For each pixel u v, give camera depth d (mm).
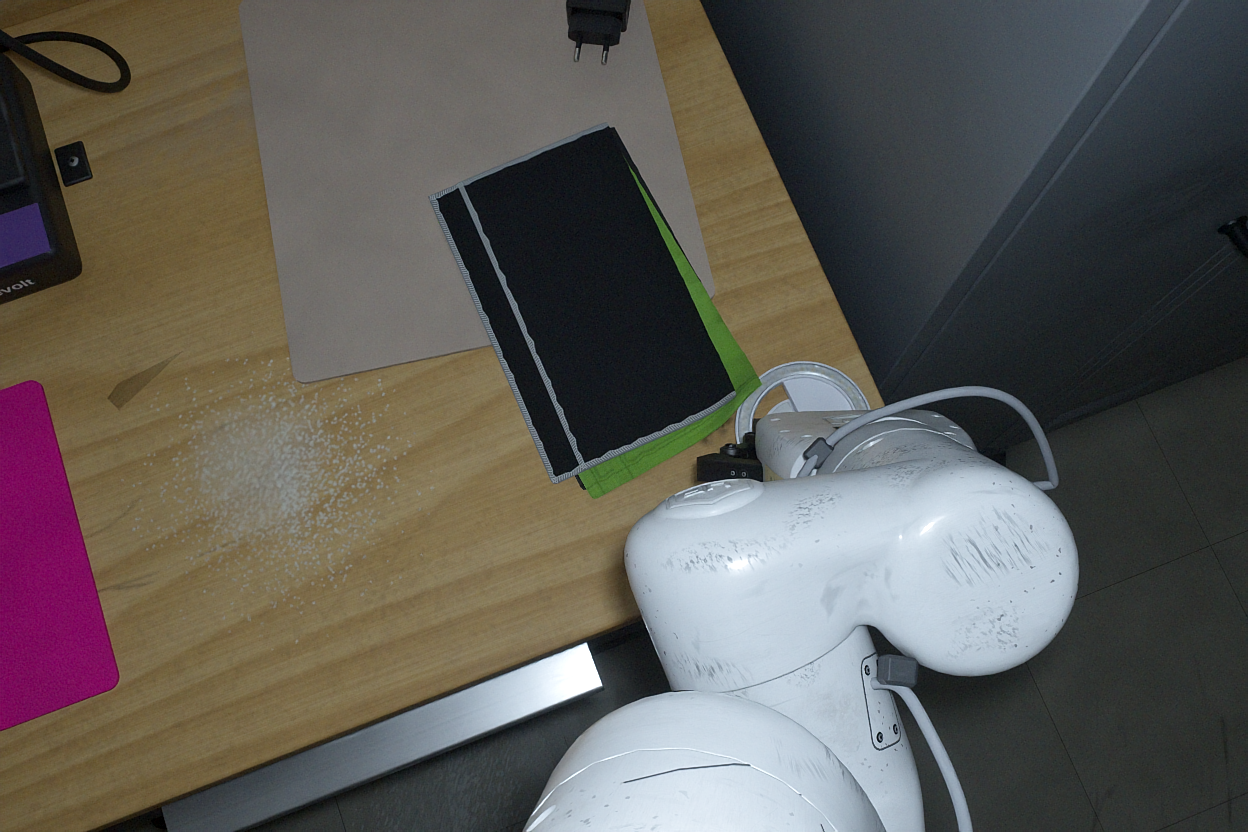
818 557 403
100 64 840
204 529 754
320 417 773
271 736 721
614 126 821
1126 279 893
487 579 745
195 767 717
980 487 403
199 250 803
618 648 1620
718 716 282
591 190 801
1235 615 1628
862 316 907
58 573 744
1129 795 1568
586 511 756
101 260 802
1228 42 515
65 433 771
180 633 737
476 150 816
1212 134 631
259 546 751
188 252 803
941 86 636
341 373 776
